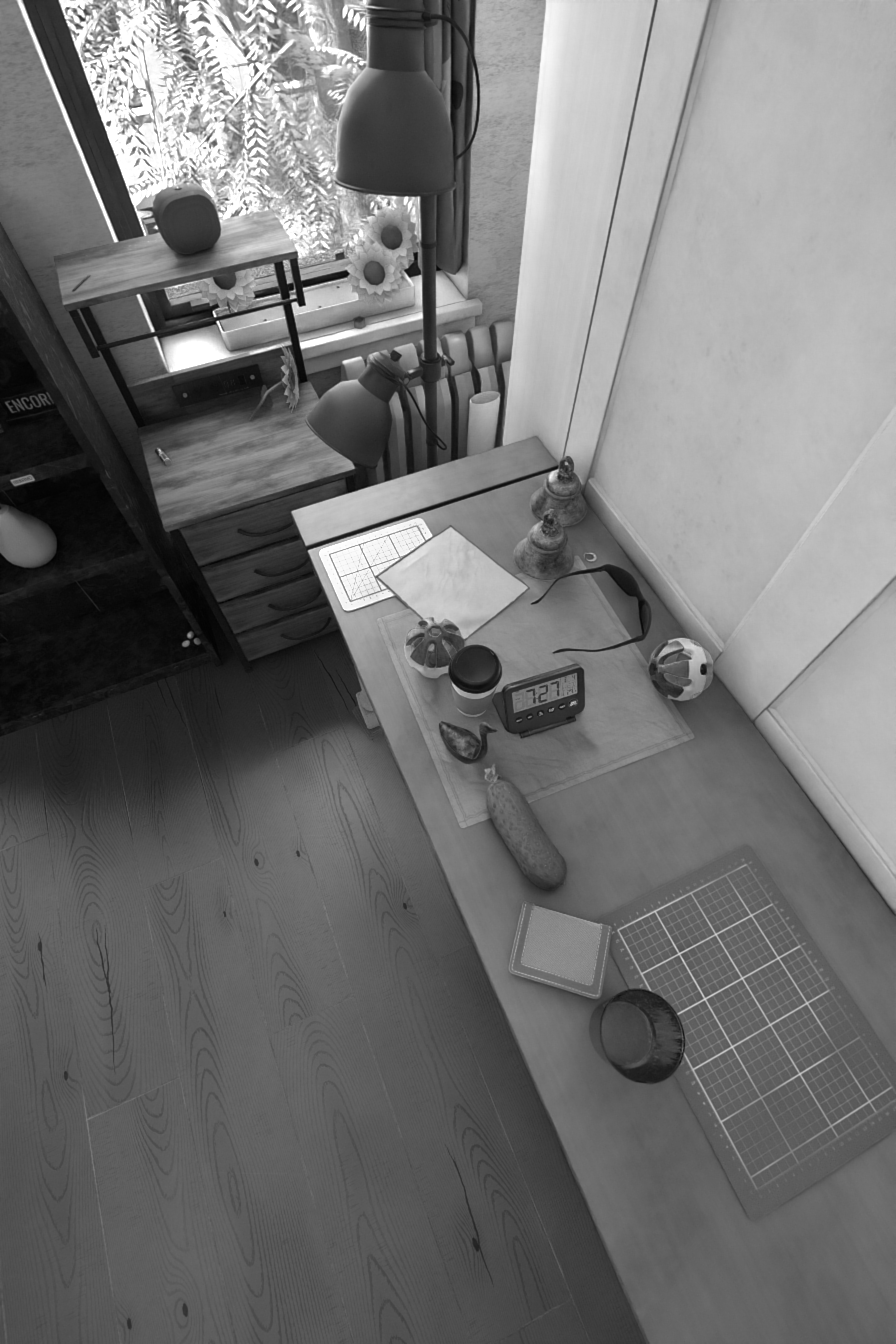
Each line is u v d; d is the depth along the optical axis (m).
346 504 1.046
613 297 0.804
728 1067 0.642
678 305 0.714
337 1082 1.271
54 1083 1.267
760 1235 0.575
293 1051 1.299
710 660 0.809
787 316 0.590
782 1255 0.568
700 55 0.569
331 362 1.514
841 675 0.685
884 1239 0.572
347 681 1.744
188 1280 1.113
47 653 1.703
